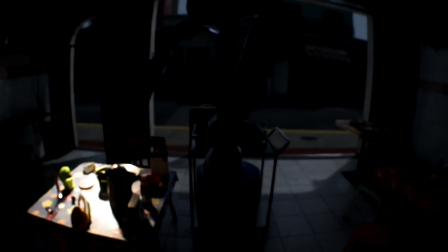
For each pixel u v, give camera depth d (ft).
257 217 6.473
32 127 8.439
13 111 6.888
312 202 8.115
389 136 8.396
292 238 6.173
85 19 10.280
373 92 11.625
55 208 2.792
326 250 5.517
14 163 6.886
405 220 6.214
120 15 10.147
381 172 4.749
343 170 10.881
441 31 7.025
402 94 10.989
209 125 3.250
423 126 9.163
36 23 7.603
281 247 5.804
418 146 9.509
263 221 6.279
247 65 3.126
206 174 3.360
